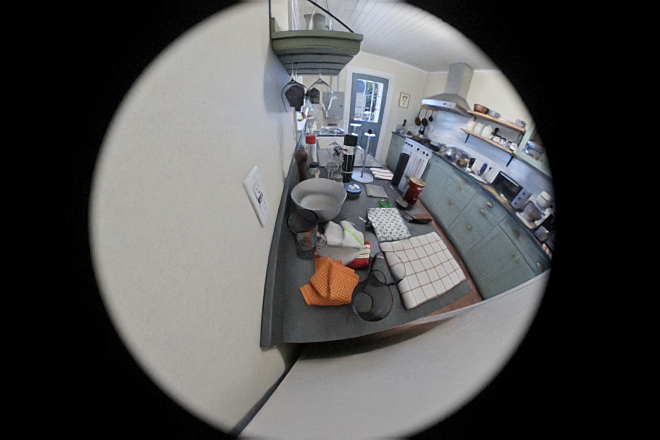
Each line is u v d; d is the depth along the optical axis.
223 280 0.123
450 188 1.356
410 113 2.102
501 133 0.690
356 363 0.191
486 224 0.875
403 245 0.397
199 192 0.098
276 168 0.390
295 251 0.397
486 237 0.869
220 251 0.127
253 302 0.183
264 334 0.174
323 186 0.538
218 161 0.123
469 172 1.036
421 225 0.471
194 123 0.077
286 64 0.336
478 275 0.921
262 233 0.265
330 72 0.468
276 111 0.351
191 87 0.058
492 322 0.102
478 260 0.954
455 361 0.076
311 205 0.541
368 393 0.082
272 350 0.203
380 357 0.195
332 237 0.373
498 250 0.719
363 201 0.569
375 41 0.900
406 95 1.815
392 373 0.115
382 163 3.072
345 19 0.553
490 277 0.766
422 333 0.269
